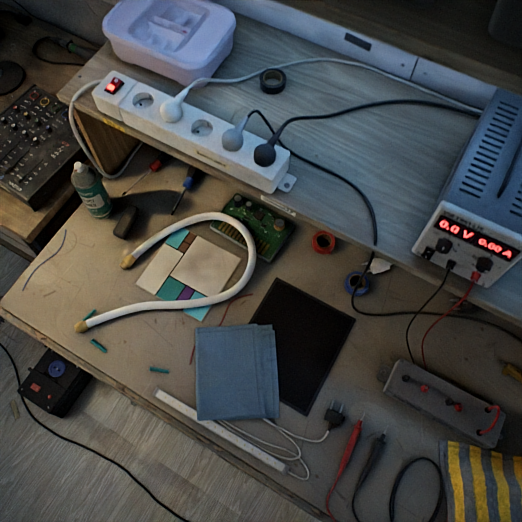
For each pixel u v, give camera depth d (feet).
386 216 2.796
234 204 3.902
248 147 2.832
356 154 2.983
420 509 3.037
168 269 3.743
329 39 3.295
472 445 3.191
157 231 3.893
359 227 2.768
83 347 3.499
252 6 3.410
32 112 4.224
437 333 3.512
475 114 3.071
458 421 3.129
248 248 3.717
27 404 5.896
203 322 3.568
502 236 2.197
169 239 3.852
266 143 2.773
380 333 3.517
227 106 3.156
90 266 3.770
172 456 5.629
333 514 3.031
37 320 3.590
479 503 2.901
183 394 3.351
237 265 3.750
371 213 2.778
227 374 3.382
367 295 3.642
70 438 5.725
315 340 3.491
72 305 3.636
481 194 2.275
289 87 3.219
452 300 3.545
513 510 2.895
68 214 4.489
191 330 3.543
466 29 1.880
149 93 3.017
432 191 2.864
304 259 3.774
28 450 5.675
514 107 2.500
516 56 1.817
